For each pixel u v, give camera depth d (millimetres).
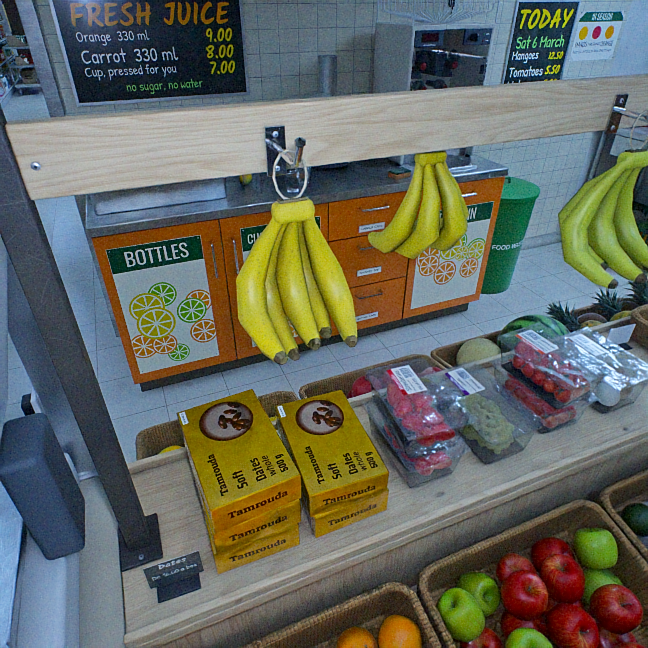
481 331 2819
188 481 837
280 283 539
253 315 510
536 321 1430
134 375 2253
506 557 936
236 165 488
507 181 2981
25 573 697
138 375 2262
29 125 405
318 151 514
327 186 2222
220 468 667
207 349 2333
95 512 883
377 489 739
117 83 2138
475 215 2544
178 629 642
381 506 776
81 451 915
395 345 2707
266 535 694
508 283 3180
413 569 914
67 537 694
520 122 595
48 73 2024
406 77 2239
